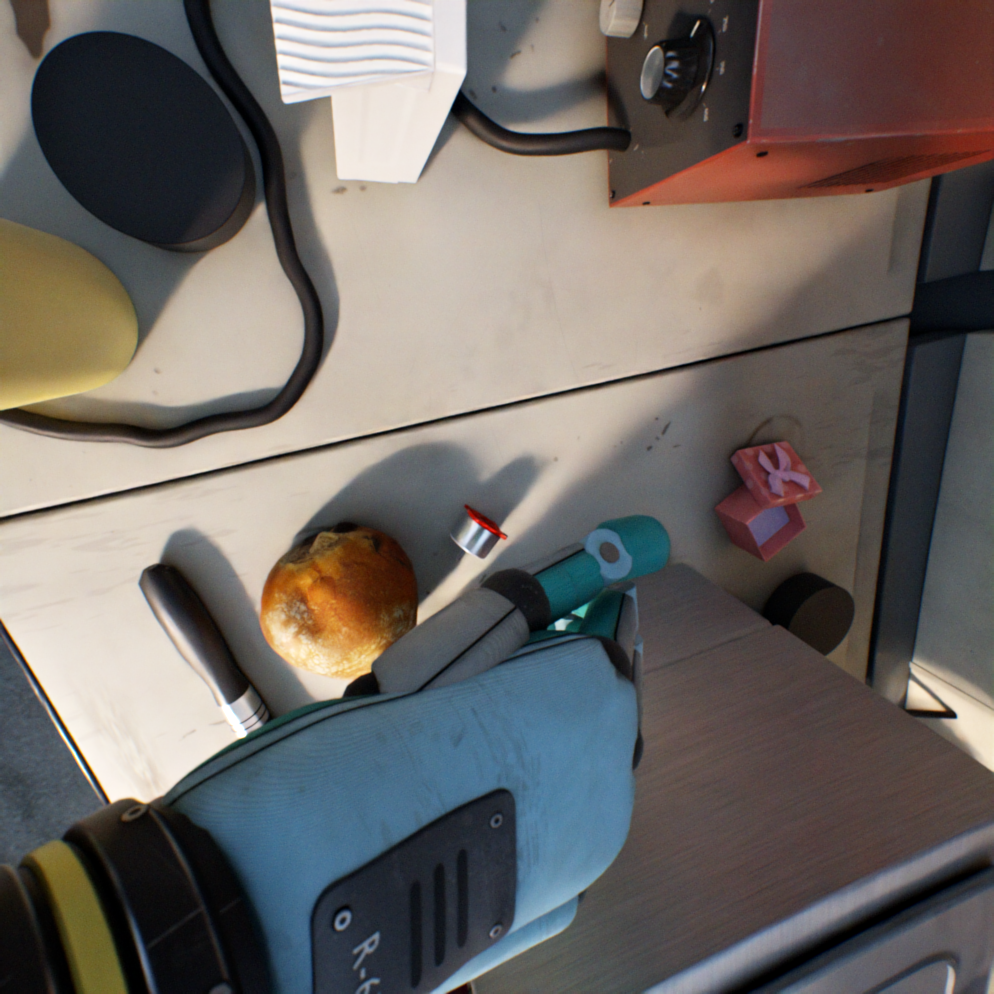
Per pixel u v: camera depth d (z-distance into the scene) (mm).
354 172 258
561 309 327
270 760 88
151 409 277
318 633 280
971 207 389
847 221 368
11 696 1151
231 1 238
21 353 174
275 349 286
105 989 60
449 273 301
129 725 327
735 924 176
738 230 345
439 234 293
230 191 233
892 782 212
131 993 62
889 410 436
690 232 336
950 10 208
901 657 541
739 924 176
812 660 280
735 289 358
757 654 291
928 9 205
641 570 157
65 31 227
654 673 291
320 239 276
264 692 347
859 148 230
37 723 1185
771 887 184
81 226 246
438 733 96
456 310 308
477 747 97
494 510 356
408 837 86
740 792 218
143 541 296
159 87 217
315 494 317
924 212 385
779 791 216
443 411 324
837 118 208
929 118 220
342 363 299
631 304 339
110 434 266
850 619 458
